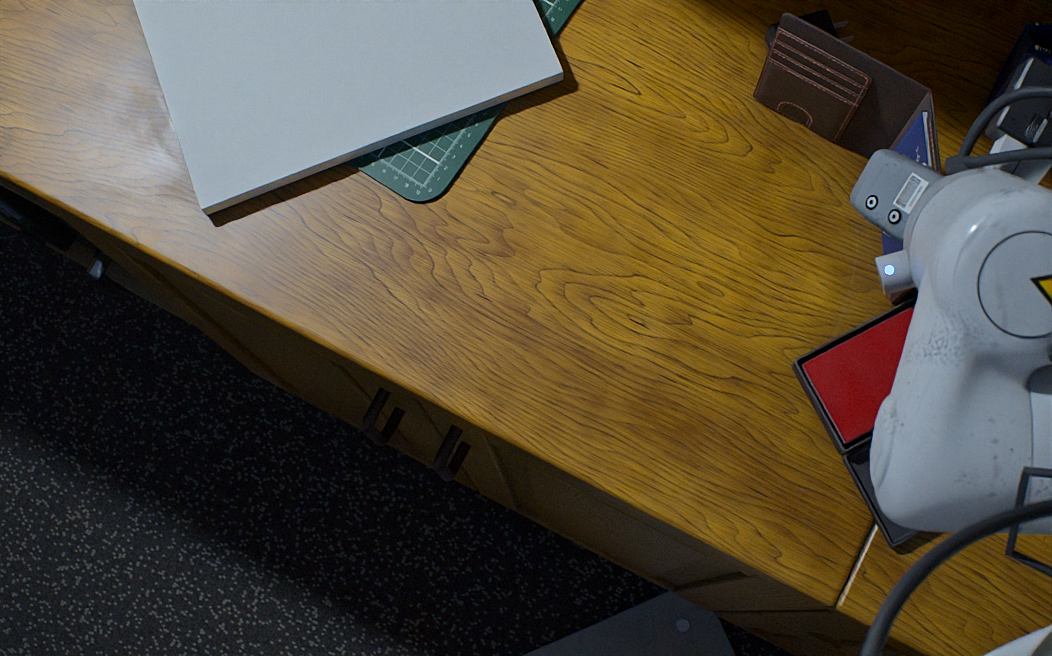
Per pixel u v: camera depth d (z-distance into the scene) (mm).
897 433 528
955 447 509
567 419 889
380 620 1762
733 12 949
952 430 509
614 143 931
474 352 902
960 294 501
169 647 1764
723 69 940
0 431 1839
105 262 1493
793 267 906
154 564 1790
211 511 1803
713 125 931
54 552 1799
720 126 931
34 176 944
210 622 1770
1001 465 506
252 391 1838
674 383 892
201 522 1800
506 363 899
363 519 1793
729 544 867
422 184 926
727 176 922
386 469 1806
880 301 898
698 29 947
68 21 970
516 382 896
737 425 884
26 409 1845
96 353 1859
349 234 924
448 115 922
